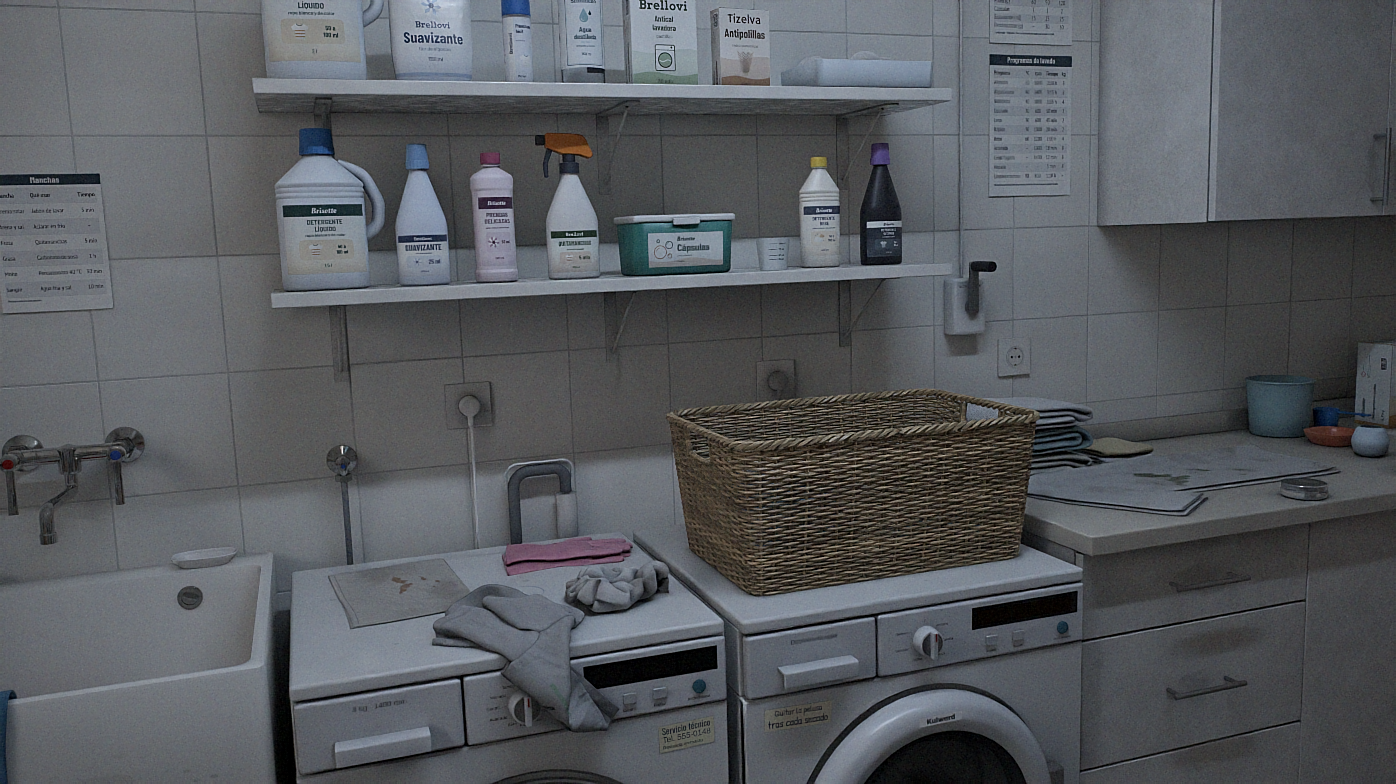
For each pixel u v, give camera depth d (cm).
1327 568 202.8
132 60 180.2
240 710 140.9
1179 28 220.7
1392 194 231.2
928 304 235.7
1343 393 279.3
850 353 230.9
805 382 228.0
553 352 209.4
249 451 193.2
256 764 142.4
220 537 193.2
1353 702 209.2
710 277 191.7
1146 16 228.8
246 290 190.0
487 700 150.4
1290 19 216.7
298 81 165.9
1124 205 239.1
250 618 188.8
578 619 161.4
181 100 183.2
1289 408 253.2
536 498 211.6
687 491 191.5
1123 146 238.0
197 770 140.0
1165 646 191.8
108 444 180.0
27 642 177.7
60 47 176.6
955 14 229.8
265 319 191.6
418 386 201.7
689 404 219.9
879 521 175.2
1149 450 235.0
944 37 229.7
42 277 179.1
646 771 160.1
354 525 200.7
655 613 165.0
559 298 208.6
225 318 189.4
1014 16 234.2
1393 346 259.4
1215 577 193.9
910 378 236.3
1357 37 223.0
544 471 207.6
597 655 155.6
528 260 205.8
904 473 174.6
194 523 191.5
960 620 172.6
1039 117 239.2
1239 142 216.0
